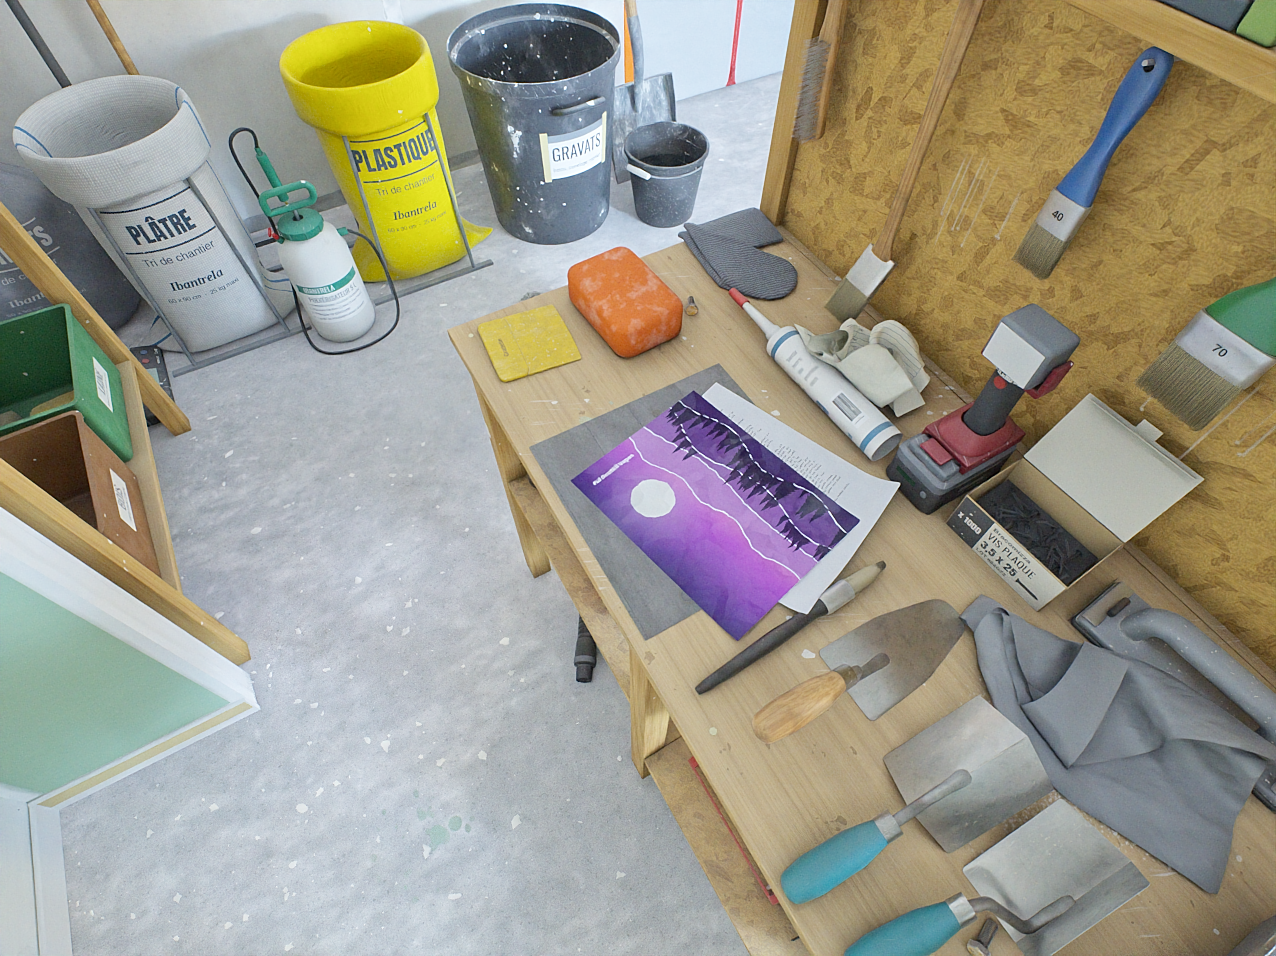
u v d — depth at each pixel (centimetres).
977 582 76.6
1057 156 68.6
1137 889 52.1
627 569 77.2
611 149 221.1
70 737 119.6
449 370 198.6
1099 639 71.6
